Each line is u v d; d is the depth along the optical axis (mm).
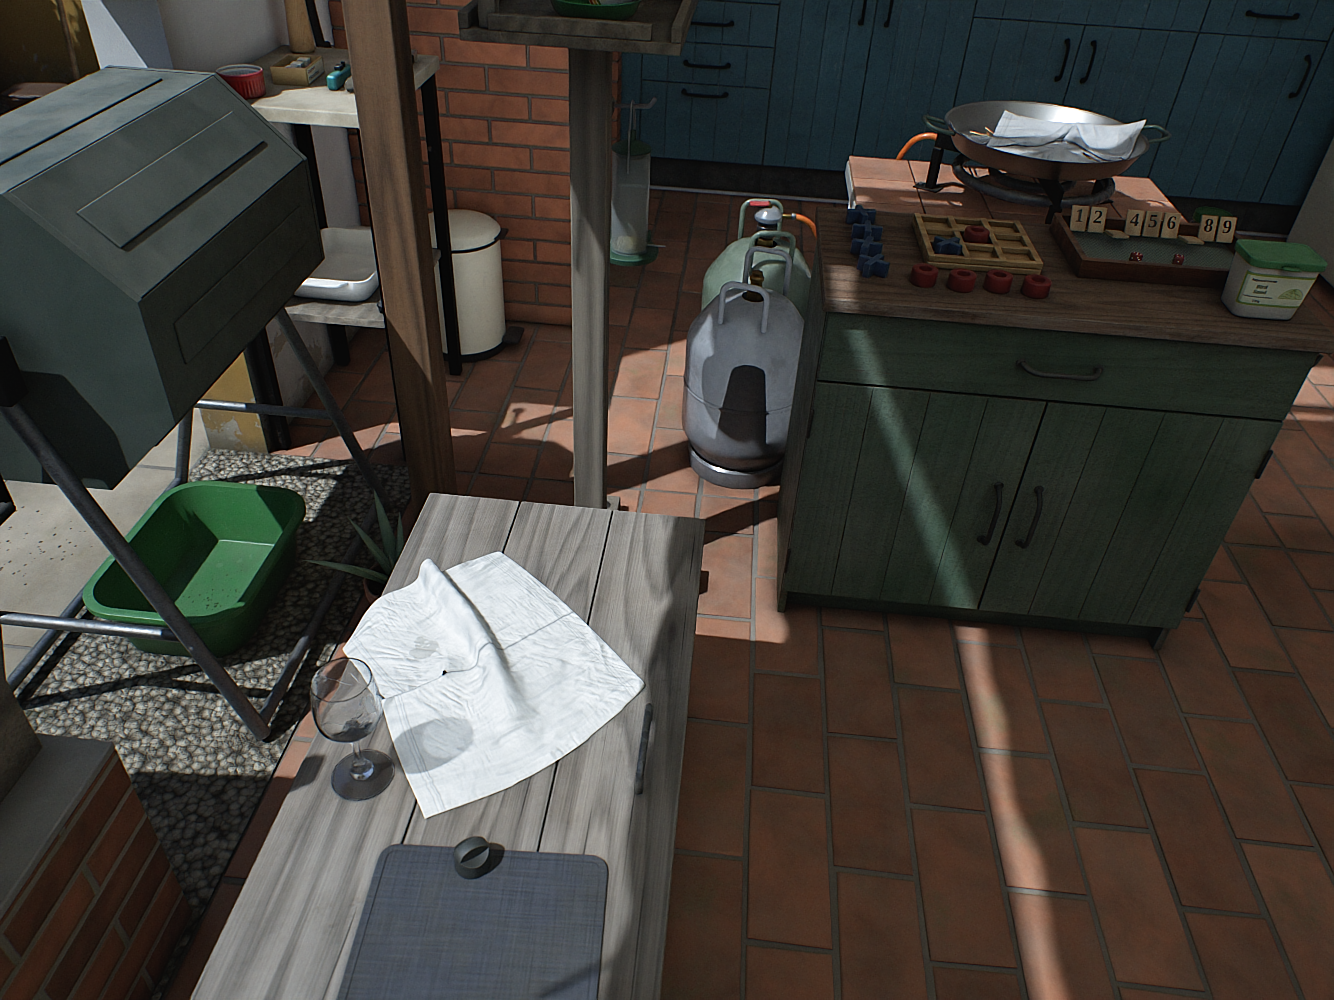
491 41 1308
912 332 1625
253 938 1005
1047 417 1697
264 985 968
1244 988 1467
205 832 1598
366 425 2561
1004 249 1732
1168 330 1563
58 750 1221
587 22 1282
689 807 1677
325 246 2487
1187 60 3496
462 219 2692
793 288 2431
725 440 2300
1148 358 1611
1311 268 1526
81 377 1363
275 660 1900
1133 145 2113
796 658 1966
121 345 1324
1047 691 1925
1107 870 1616
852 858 1612
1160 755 1811
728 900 1544
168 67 1886
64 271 1263
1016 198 2047
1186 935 1534
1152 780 1764
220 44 2046
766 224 2419
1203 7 3391
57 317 1307
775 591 2120
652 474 2444
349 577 2096
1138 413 1675
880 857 1616
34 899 1111
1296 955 1512
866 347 1650
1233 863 1637
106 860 1245
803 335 2055
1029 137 2151
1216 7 3387
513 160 2741
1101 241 1808
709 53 3638
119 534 1480
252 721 1706
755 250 2269
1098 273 1686
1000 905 1556
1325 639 2075
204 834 1595
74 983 1202
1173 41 3463
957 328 1612
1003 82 3599
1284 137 3619
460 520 1558
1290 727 1878
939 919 1534
